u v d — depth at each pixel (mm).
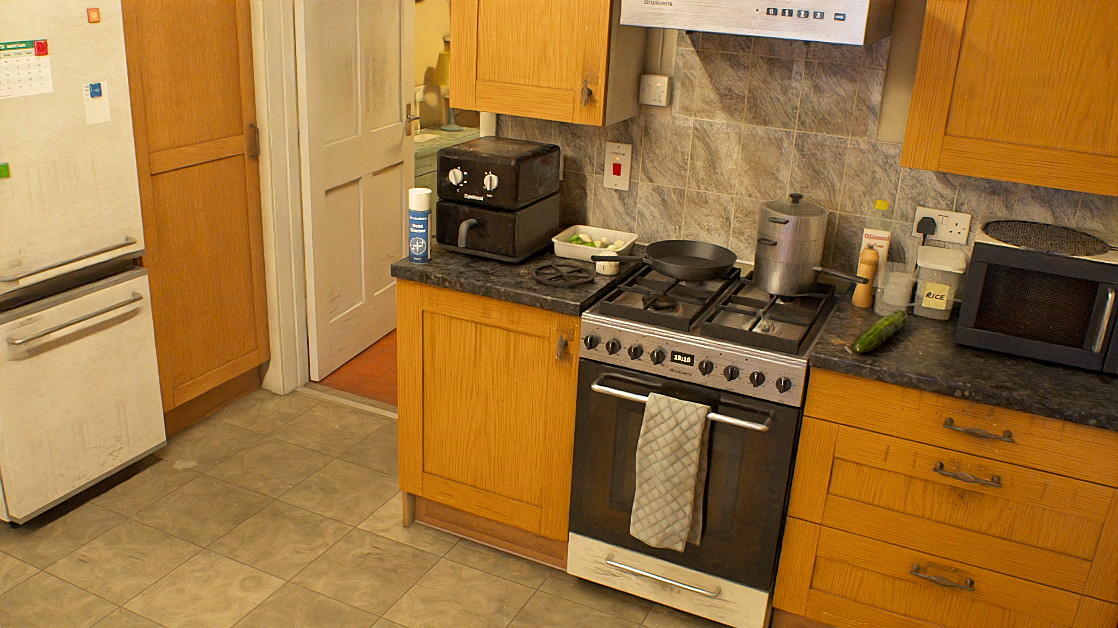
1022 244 2242
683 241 2897
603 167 3017
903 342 2352
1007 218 2477
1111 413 2018
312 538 3007
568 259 2854
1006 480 2179
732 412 2403
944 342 2365
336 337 4146
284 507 3164
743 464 2434
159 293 3286
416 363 2833
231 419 3721
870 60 2576
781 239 2550
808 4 2156
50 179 2725
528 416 2723
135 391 3180
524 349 2659
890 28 2519
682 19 2291
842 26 2139
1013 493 2180
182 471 3340
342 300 4171
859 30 2126
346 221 4093
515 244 2730
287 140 3635
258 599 2712
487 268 2737
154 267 3242
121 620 2591
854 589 2442
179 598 2695
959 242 2611
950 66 2224
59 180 2753
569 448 2687
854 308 2569
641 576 2692
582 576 2785
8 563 2793
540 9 2634
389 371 4217
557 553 2907
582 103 2659
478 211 2736
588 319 2509
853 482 2354
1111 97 2103
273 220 3677
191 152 3292
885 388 2239
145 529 3000
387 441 3622
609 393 2481
